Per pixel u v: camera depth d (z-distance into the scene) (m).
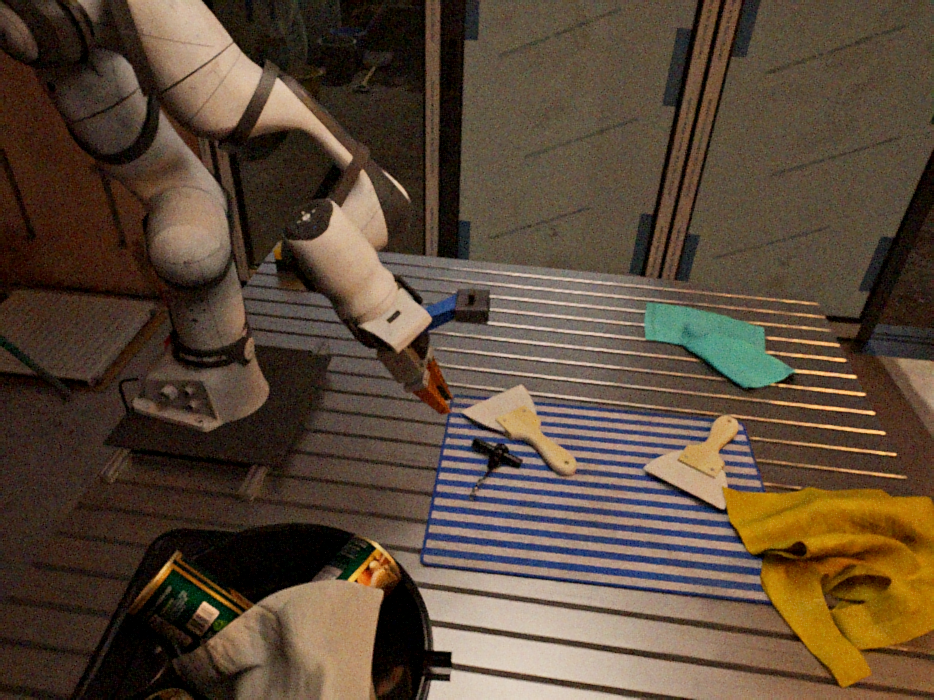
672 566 0.987
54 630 0.882
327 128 0.850
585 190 2.719
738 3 2.263
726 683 0.855
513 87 2.523
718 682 0.855
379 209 0.899
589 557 0.995
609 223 2.788
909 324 3.080
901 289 3.329
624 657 0.878
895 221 2.645
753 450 1.190
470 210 2.827
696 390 1.317
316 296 1.542
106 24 0.736
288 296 1.538
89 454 2.278
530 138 2.625
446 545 1.003
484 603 0.934
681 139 2.539
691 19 2.326
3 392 2.512
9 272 3.053
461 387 1.310
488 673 0.867
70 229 2.883
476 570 0.971
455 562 0.980
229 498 1.066
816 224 2.689
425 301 1.540
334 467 1.126
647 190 2.690
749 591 0.958
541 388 1.307
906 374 2.780
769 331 1.489
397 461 1.141
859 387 1.342
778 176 2.598
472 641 0.889
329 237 0.803
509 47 2.445
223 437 1.135
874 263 2.754
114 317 2.805
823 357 1.418
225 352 1.105
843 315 2.905
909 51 2.305
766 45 2.345
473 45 2.456
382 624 0.901
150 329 2.846
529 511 1.060
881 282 2.775
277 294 1.543
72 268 3.000
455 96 2.546
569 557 0.993
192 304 1.036
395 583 0.832
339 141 0.861
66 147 2.666
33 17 0.701
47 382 2.406
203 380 1.115
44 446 2.300
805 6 2.265
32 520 2.054
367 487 1.103
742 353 1.373
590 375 1.344
